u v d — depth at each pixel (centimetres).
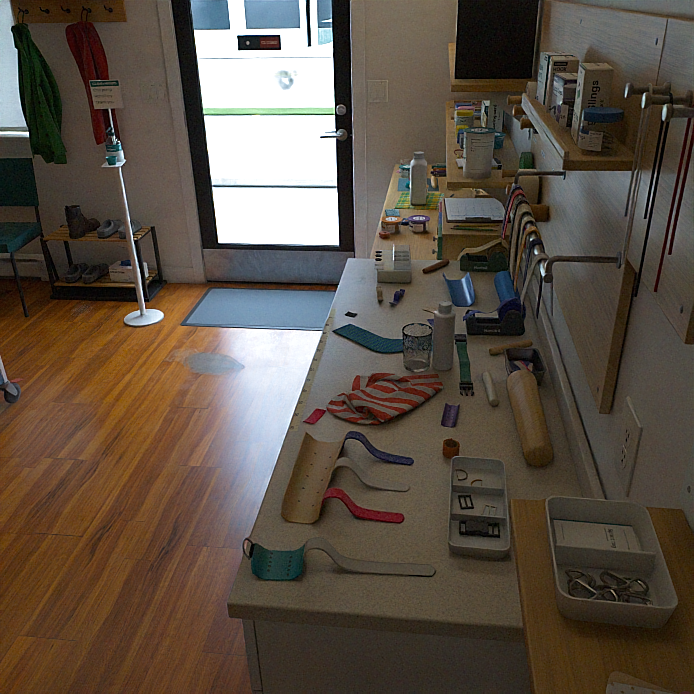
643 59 96.1
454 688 106.8
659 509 80.7
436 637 102.1
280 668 109.7
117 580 227.0
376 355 172.6
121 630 209.1
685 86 79.2
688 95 77.0
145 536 245.1
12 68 414.9
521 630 99.0
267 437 297.6
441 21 367.4
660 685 60.5
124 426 307.6
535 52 223.0
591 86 100.6
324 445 138.8
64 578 228.3
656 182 81.2
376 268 213.6
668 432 86.6
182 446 293.1
